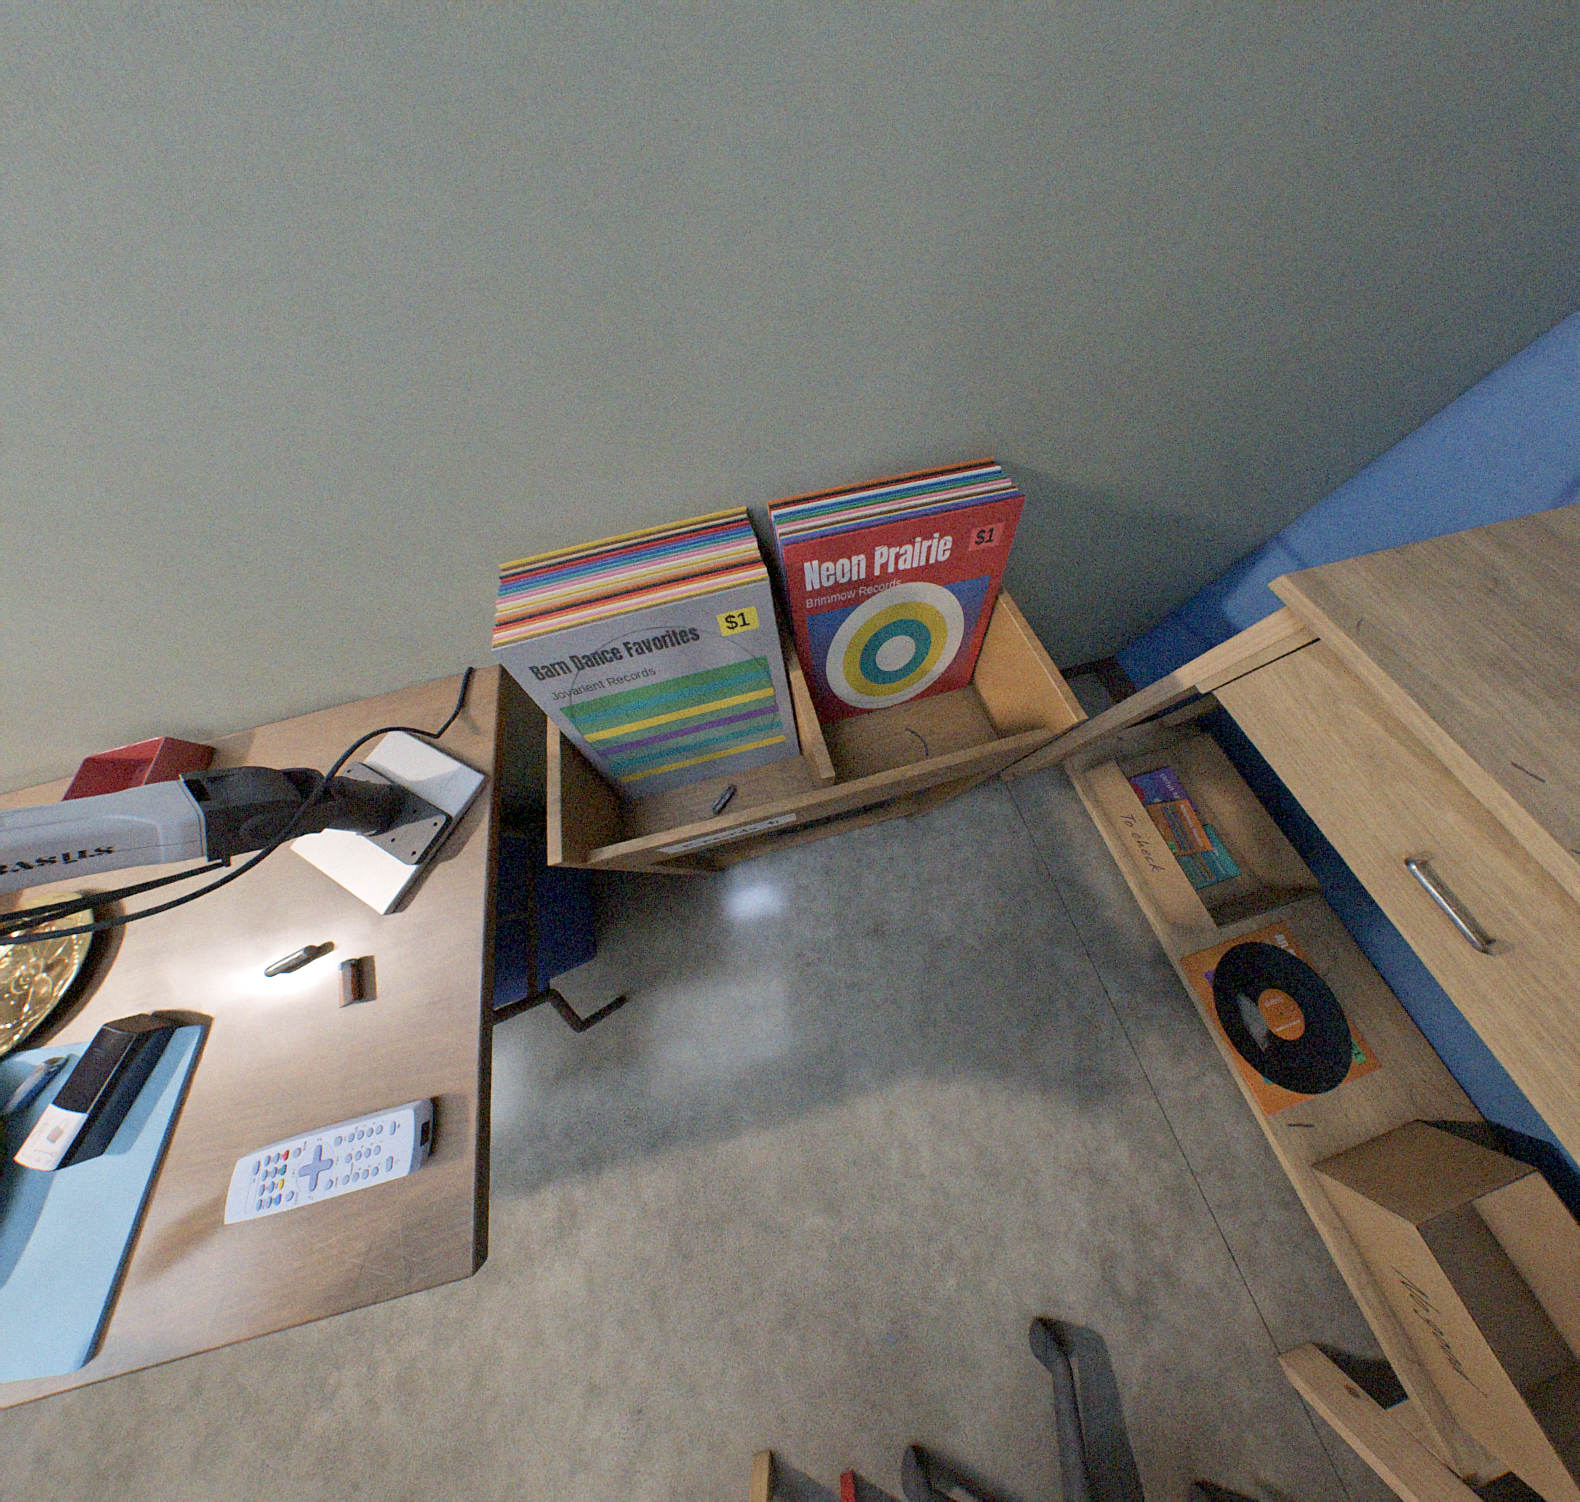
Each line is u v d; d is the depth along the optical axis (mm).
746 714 525
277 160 181
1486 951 355
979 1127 880
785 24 185
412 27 163
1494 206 332
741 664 460
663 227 238
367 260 217
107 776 483
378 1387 743
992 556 474
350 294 226
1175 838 908
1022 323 337
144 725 477
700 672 454
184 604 361
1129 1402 697
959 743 622
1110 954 1010
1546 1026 345
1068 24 203
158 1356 286
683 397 327
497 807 479
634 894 1128
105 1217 319
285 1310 295
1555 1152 628
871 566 447
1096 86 225
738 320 290
